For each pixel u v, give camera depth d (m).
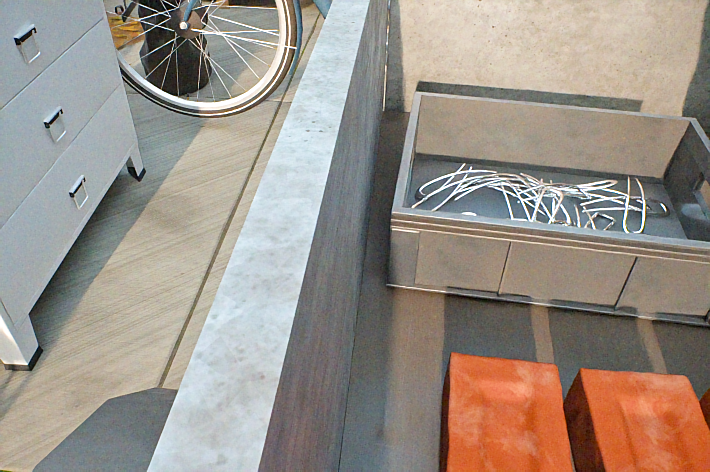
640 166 0.840
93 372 1.212
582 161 0.852
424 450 0.526
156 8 2.230
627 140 0.818
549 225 0.596
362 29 0.416
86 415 1.131
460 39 0.954
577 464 0.506
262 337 0.191
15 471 1.039
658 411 0.495
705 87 0.963
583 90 0.989
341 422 0.508
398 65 0.994
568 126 0.820
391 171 0.889
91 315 1.337
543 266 0.632
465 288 0.672
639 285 0.626
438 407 0.562
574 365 0.604
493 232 0.604
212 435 0.162
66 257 1.493
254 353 0.185
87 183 1.430
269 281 0.211
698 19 0.894
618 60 0.950
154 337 1.290
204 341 0.189
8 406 1.142
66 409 1.140
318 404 0.300
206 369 0.180
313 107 0.319
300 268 0.217
